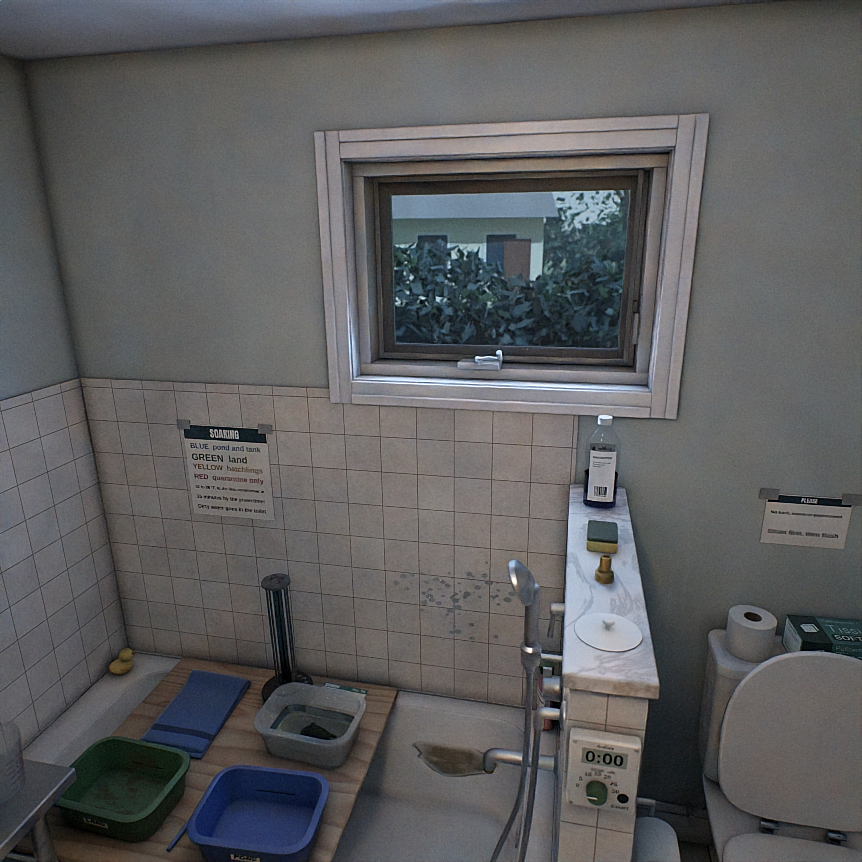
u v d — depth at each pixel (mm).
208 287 1820
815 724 1504
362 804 2060
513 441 1751
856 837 1572
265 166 1682
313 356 1813
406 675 2064
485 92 1517
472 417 1756
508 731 1943
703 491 1688
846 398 1546
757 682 1516
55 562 1941
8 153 1714
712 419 1629
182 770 1629
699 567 1753
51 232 1868
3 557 1759
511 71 1492
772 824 1568
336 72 1576
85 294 1912
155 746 1707
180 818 1610
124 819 1494
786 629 1662
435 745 2020
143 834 1538
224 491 2001
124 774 1737
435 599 1955
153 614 2220
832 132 1394
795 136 1410
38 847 1295
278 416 1884
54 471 1918
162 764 1706
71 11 1362
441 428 1785
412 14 1403
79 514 2026
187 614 2187
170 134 1712
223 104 1658
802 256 1477
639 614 1153
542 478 1765
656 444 1678
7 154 1712
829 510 1631
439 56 1516
